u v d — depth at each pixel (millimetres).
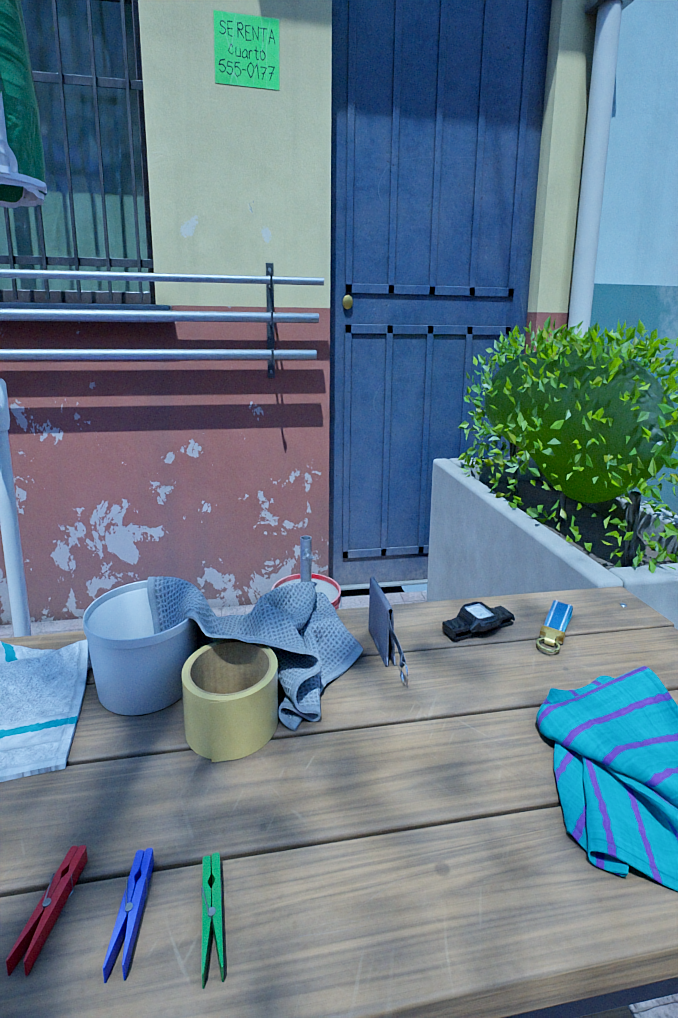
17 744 485
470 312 2317
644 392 1380
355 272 2195
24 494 2067
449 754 487
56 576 2153
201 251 2001
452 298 2290
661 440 1280
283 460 2222
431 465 2432
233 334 2083
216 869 370
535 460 1827
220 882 362
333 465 2349
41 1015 302
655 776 430
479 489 1828
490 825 419
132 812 426
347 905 360
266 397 2156
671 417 1328
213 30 1861
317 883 374
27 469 2050
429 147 2146
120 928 335
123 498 2137
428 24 2052
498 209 2246
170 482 2158
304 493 2268
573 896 368
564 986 329
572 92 2123
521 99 2165
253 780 457
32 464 2049
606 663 619
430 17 2048
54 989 314
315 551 2332
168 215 1956
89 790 446
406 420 2366
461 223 2231
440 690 570
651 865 383
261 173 1983
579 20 2072
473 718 531
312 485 2267
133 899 350
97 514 2132
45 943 337
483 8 2075
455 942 340
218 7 1849
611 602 756
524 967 327
